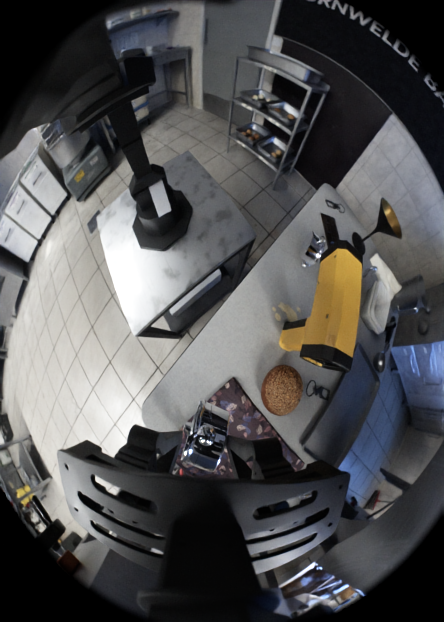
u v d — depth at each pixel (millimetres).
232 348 331
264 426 303
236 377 322
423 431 693
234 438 122
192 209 481
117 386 909
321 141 954
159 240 444
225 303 345
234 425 299
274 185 1272
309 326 216
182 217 464
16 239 515
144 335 460
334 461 298
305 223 406
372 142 592
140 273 431
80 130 66
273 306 355
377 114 389
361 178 892
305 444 289
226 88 1079
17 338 711
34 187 509
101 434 809
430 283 670
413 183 468
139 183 287
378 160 648
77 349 898
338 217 432
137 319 409
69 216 1068
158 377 962
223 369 322
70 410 783
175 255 451
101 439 799
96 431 805
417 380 759
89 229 1076
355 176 930
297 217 406
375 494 789
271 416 314
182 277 442
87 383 868
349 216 444
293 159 1178
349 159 864
